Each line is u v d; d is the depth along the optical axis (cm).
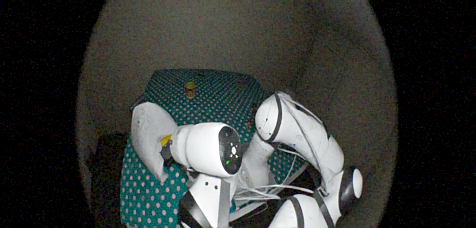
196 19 89.0
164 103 68.1
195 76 105.9
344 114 115.7
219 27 106.1
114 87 66.0
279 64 178.6
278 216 18.0
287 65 187.4
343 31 82.2
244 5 97.3
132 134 30.0
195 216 14.2
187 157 18.5
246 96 110.0
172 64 107.1
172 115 64.2
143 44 71.2
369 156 59.1
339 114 126.0
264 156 41.6
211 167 16.0
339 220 71.3
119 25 31.8
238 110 90.2
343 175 15.5
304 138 26.3
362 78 68.6
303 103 222.0
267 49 150.5
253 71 167.4
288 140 28.4
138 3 36.7
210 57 125.8
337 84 134.7
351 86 95.2
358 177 10.8
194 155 17.1
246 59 149.0
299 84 226.1
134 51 67.3
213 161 15.5
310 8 113.3
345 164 111.0
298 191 156.6
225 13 97.4
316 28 146.8
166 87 80.2
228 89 107.7
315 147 24.7
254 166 45.5
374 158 46.1
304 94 216.8
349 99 102.9
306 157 28.4
